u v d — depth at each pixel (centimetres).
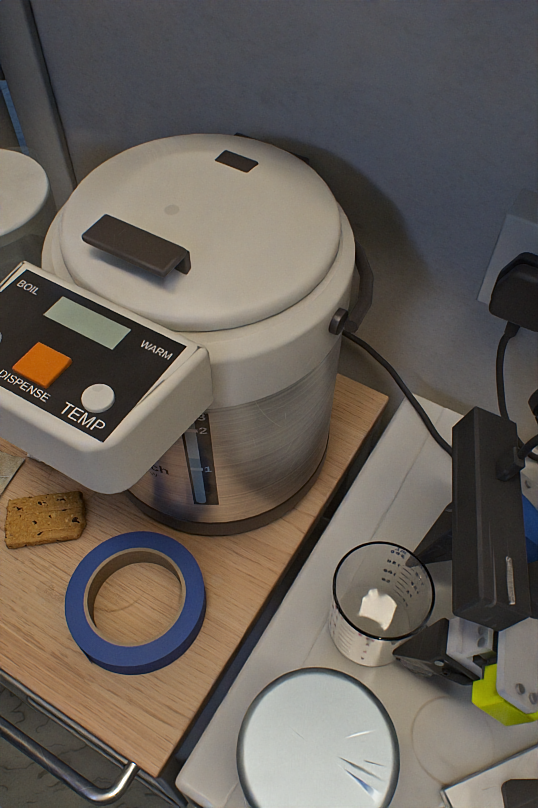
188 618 55.4
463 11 43.3
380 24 46.6
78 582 57.0
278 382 45.1
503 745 49.0
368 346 68.3
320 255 43.5
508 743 49.1
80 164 74.7
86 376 37.5
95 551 58.5
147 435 37.9
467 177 51.4
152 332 39.4
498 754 48.6
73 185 76.8
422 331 65.6
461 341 63.8
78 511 62.3
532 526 38.6
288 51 51.7
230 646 56.7
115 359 38.2
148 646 54.1
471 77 46.0
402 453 62.8
